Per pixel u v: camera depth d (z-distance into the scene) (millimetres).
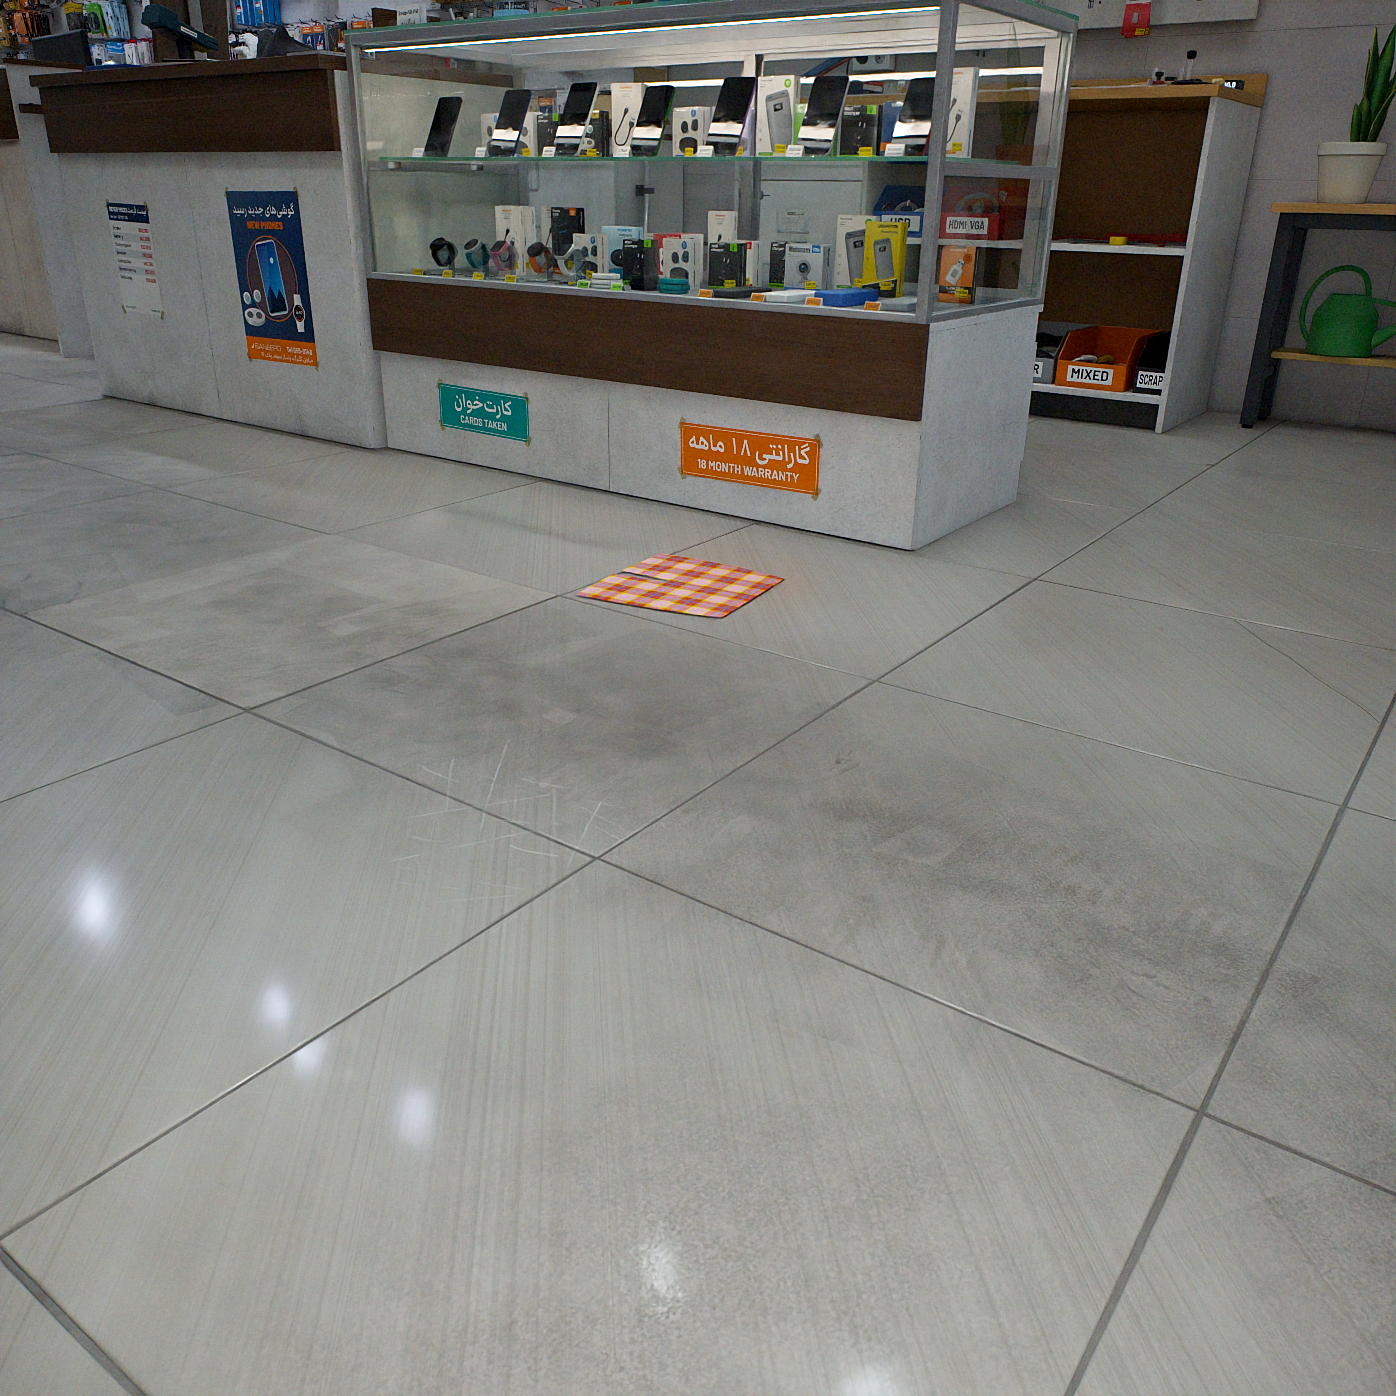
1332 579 2124
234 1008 980
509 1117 870
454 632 1804
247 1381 676
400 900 1132
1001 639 1817
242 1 5600
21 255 4900
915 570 2138
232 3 5787
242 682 1613
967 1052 943
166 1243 762
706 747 1449
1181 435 3376
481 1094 891
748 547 2258
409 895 1140
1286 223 3263
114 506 2466
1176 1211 800
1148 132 3603
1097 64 3638
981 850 1230
